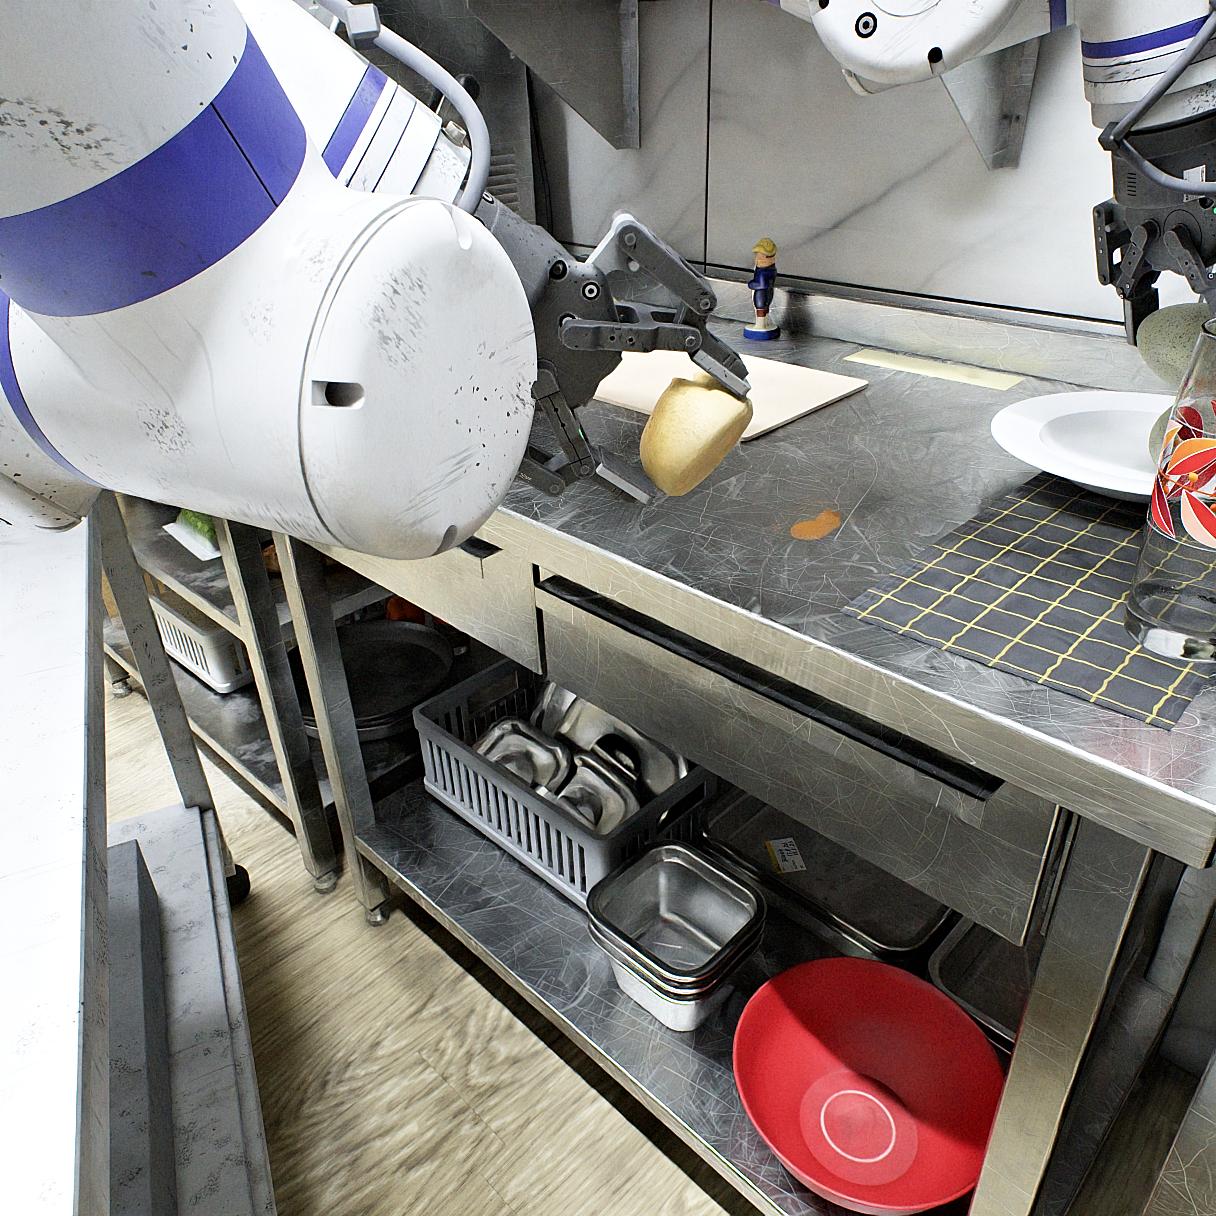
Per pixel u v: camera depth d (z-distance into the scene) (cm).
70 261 21.3
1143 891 51.9
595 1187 114.3
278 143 22.9
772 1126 96.3
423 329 24.8
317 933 148.0
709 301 45.0
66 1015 42.4
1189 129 57.3
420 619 188.3
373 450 24.1
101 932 50.9
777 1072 101.7
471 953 143.9
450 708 143.5
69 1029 41.8
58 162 19.7
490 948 119.9
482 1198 113.7
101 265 21.5
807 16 50.0
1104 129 59.0
